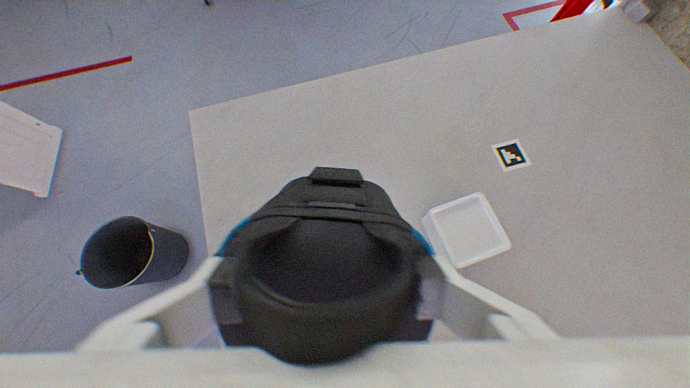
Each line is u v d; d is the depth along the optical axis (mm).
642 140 584
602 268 497
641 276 493
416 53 1623
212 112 612
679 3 633
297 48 1640
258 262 104
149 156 1404
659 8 664
